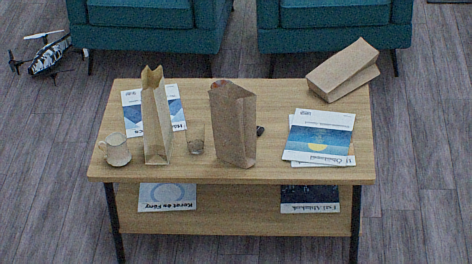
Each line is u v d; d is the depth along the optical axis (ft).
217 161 10.102
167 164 10.100
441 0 15.386
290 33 13.142
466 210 11.437
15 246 11.293
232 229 10.580
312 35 13.163
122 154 10.000
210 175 9.925
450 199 11.611
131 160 10.180
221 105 9.598
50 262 11.056
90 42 13.599
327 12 12.903
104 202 11.868
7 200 11.972
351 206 10.788
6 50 14.844
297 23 13.011
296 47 13.286
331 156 10.030
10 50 14.328
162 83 9.729
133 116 10.783
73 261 11.056
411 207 11.534
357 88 11.047
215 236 11.297
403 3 12.842
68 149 12.756
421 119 12.928
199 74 14.038
